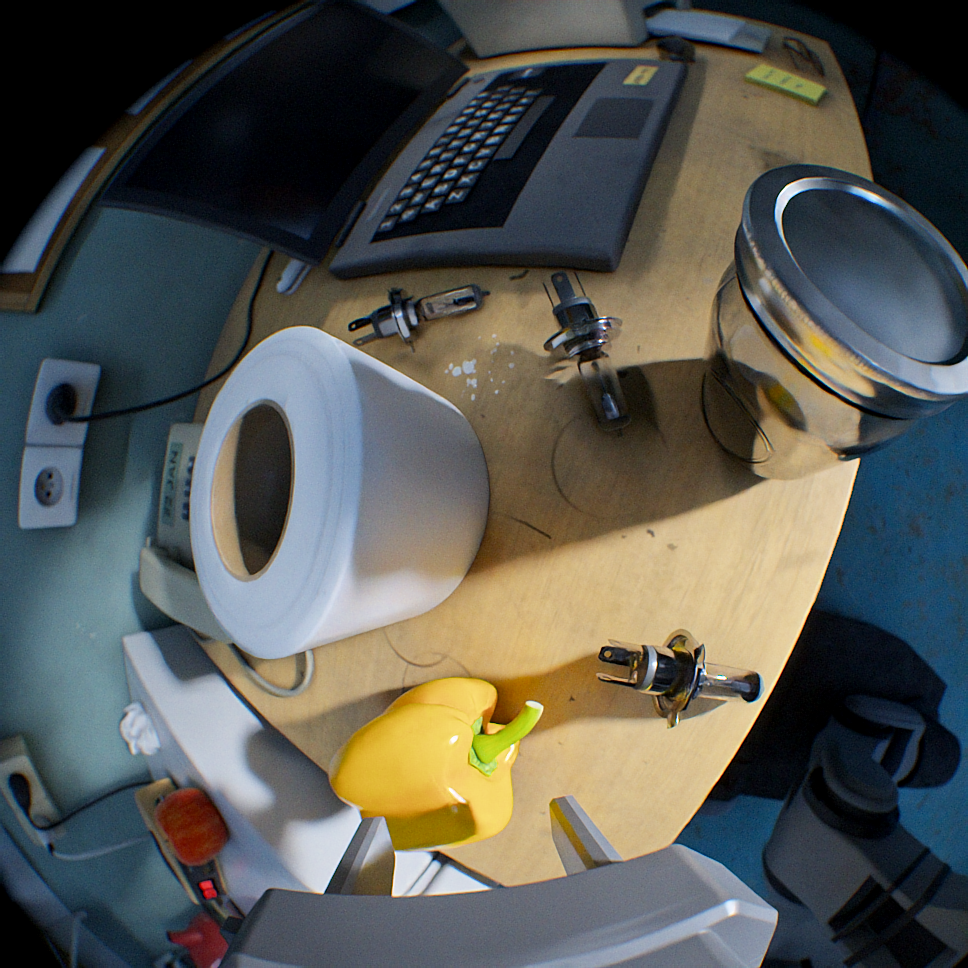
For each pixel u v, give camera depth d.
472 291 0.189
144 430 0.261
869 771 0.307
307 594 0.125
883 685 0.625
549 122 0.152
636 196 0.153
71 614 0.208
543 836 0.228
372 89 0.113
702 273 0.168
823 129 0.103
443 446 0.167
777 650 0.179
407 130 0.172
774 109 0.112
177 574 0.219
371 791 0.153
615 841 0.214
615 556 0.199
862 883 0.207
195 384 0.305
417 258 0.195
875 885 0.217
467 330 0.210
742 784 0.716
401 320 0.186
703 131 0.142
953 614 0.675
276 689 0.285
